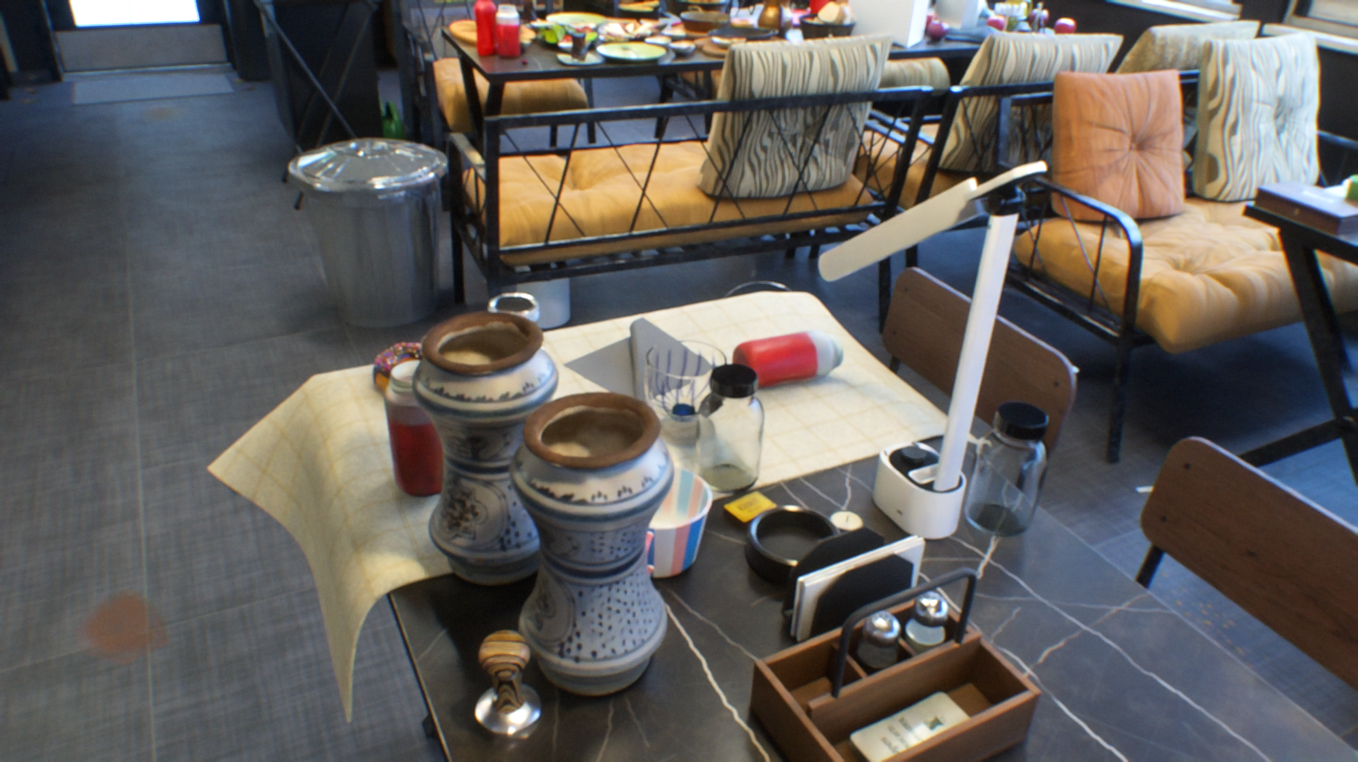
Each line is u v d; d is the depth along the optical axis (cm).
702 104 256.0
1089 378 301.5
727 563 108.7
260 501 137.9
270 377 283.3
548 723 88.8
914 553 100.9
